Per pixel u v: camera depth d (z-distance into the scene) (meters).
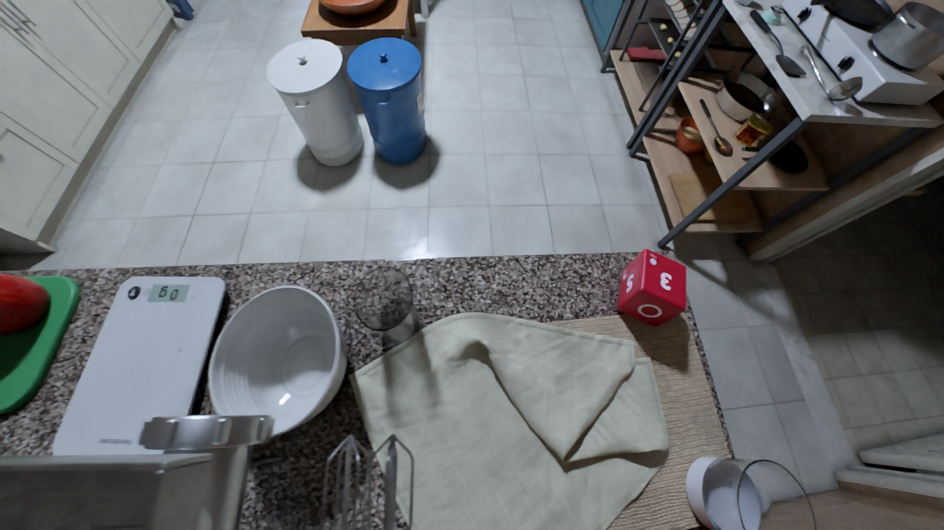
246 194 1.540
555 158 1.729
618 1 1.766
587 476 0.352
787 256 1.559
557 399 0.377
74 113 1.429
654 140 1.617
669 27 1.646
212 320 0.388
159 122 1.713
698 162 1.574
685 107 1.744
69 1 1.397
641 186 1.687
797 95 0.839
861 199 1.061
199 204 1.504
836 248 1.599
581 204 1.614
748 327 1.390
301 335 0.394
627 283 0.426
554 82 1.994
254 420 0.222
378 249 1.454
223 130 1.706
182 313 0.389
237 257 1.401
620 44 1.950
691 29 1.409
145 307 0.389
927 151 0.887
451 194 1.595
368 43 1.349
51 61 1.328
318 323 0.395
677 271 0.394
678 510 0.343
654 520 0.338
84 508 0.126
